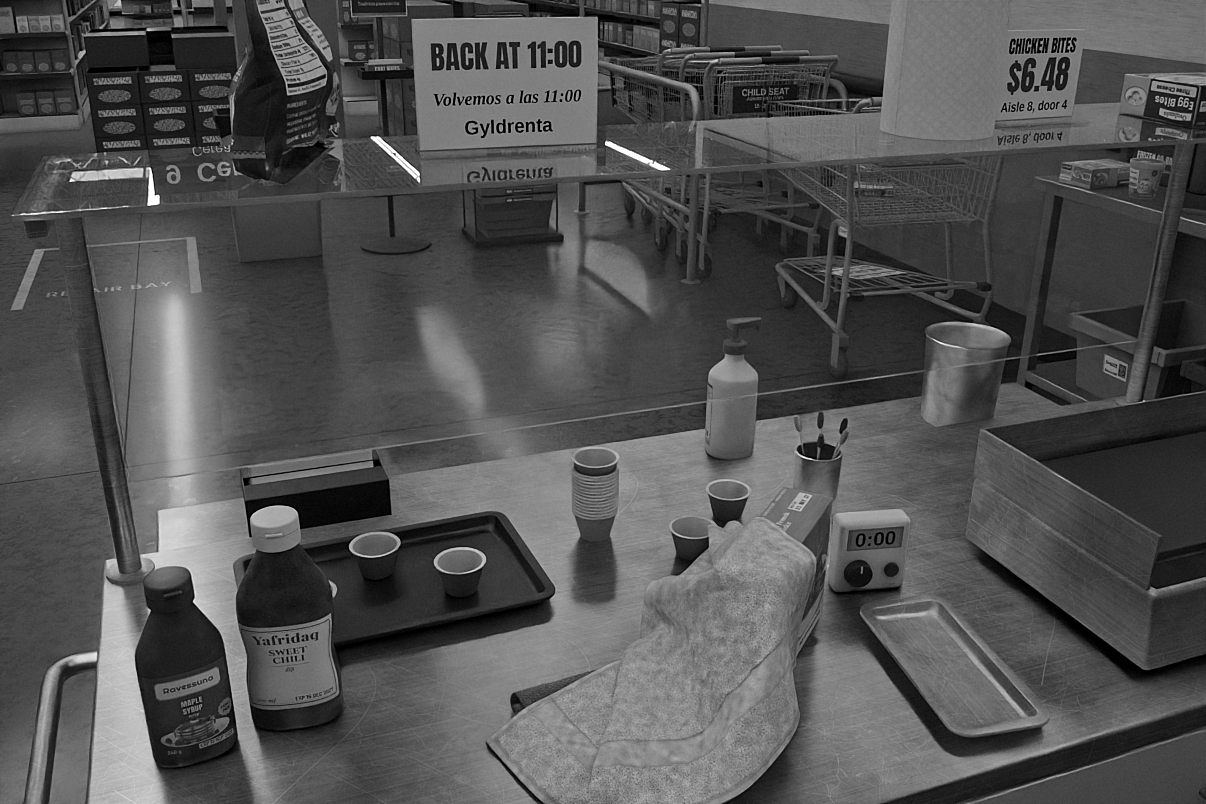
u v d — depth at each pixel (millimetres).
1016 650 1103
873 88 5267
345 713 1006
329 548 1255
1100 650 1103
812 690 1042
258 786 916
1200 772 1065
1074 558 1125
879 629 1108
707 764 921
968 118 1168
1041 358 4462
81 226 1075
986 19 1132
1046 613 1164
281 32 939
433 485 1530
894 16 1178
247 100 919
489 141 1080
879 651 1101
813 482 1377
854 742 974
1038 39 1270
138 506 3258
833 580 1196
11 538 3074
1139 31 3792
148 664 892
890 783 926
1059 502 1136
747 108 5317
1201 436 1347
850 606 1176
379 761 947
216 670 921
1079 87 4086
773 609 950
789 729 934
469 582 1170
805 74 5688
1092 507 1092
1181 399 1339
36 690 2448
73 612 2737
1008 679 1035
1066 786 993
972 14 1127
